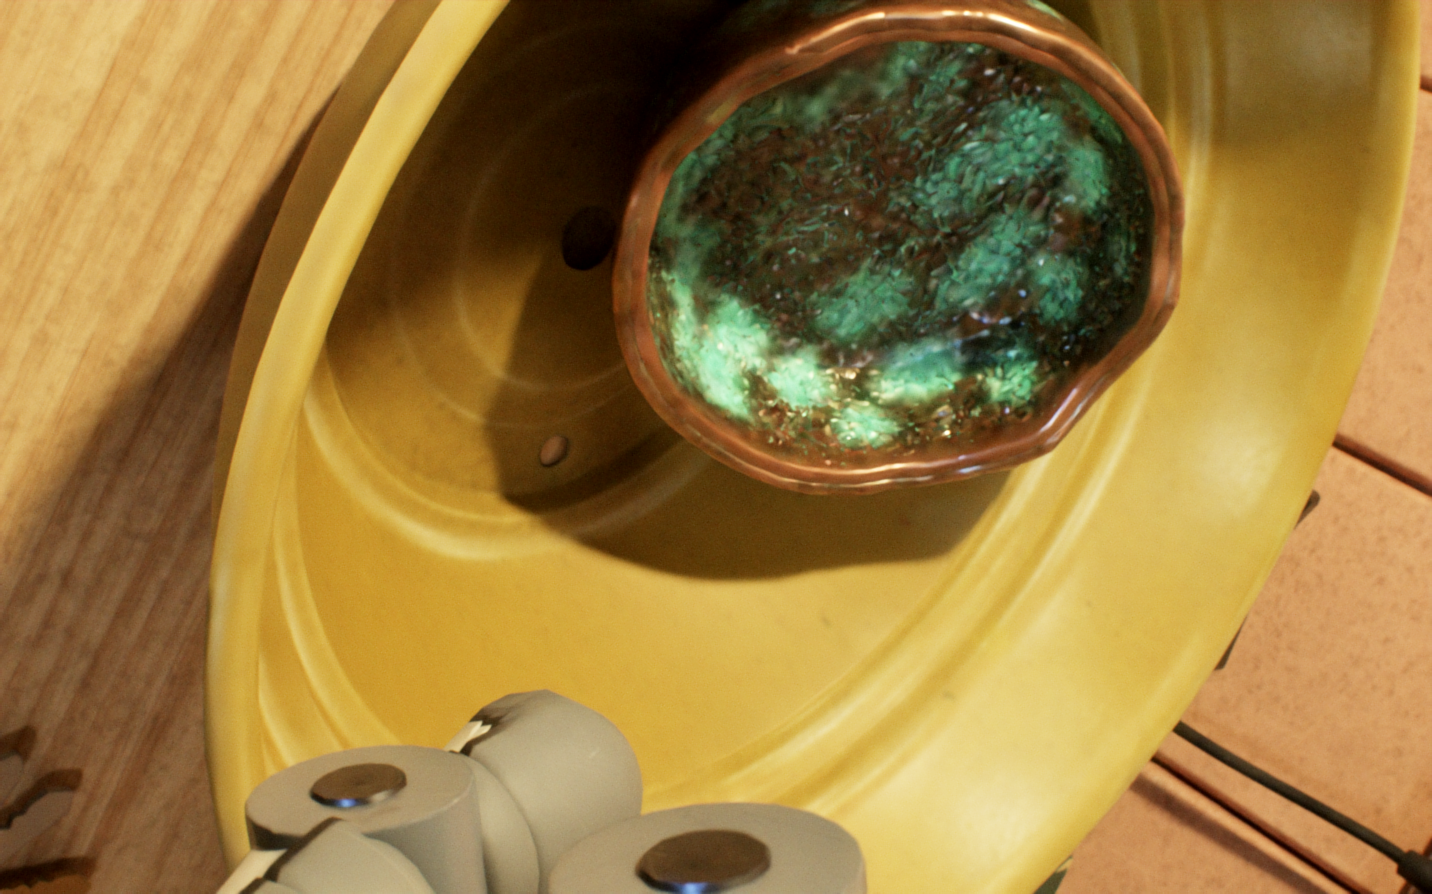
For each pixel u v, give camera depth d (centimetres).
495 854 14.7
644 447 48.9
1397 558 58.6
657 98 41.0
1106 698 48.6
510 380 44.1
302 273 24.2
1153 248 41.9
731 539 49.1
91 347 37.1
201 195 37.3
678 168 42.9
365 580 40.8
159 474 39.5
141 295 37.4
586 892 9.9
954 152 43.7
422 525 43.9
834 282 45.7
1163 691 48.3
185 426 39.5
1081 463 49.0
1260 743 60.0
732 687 47.0
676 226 44.0
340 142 26.5
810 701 47.2
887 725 48.0
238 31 36.3
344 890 13.0
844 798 47.3
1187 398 48.6
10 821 39.5
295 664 33.5
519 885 14.8
